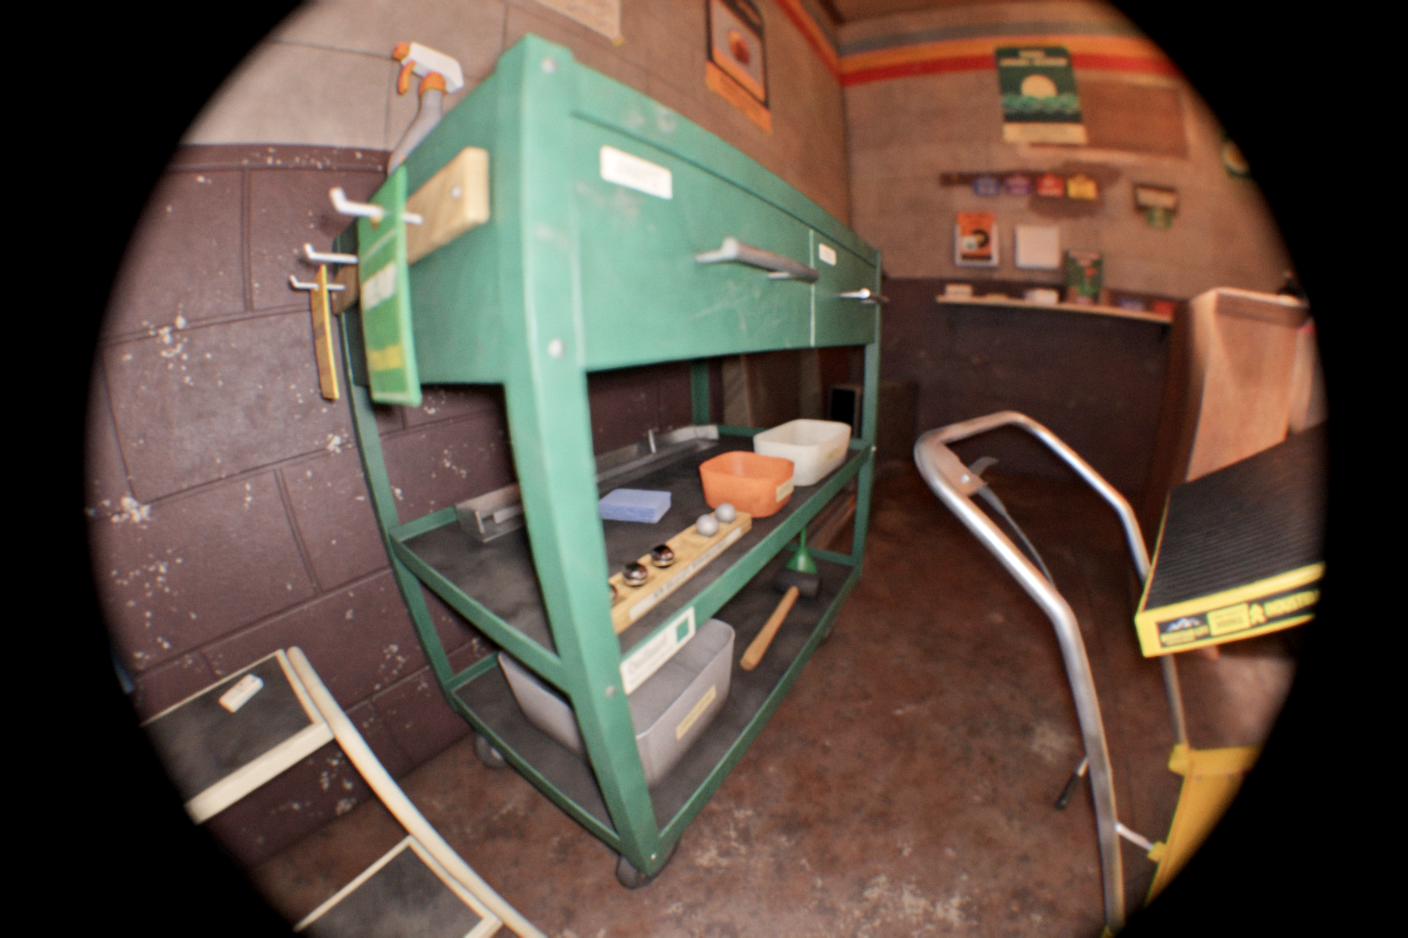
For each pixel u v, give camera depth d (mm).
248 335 361
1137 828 370
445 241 217
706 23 928
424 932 237
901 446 2119
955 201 1838
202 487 335
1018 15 1226
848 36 1761
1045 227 1627
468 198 181
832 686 841
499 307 205
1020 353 1896
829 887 438
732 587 420
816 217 474
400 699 589
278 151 321
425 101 357
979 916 344
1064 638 309
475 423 675
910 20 1544
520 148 167
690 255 290
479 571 453
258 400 388
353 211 179
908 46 1622
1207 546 247
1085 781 493
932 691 788
